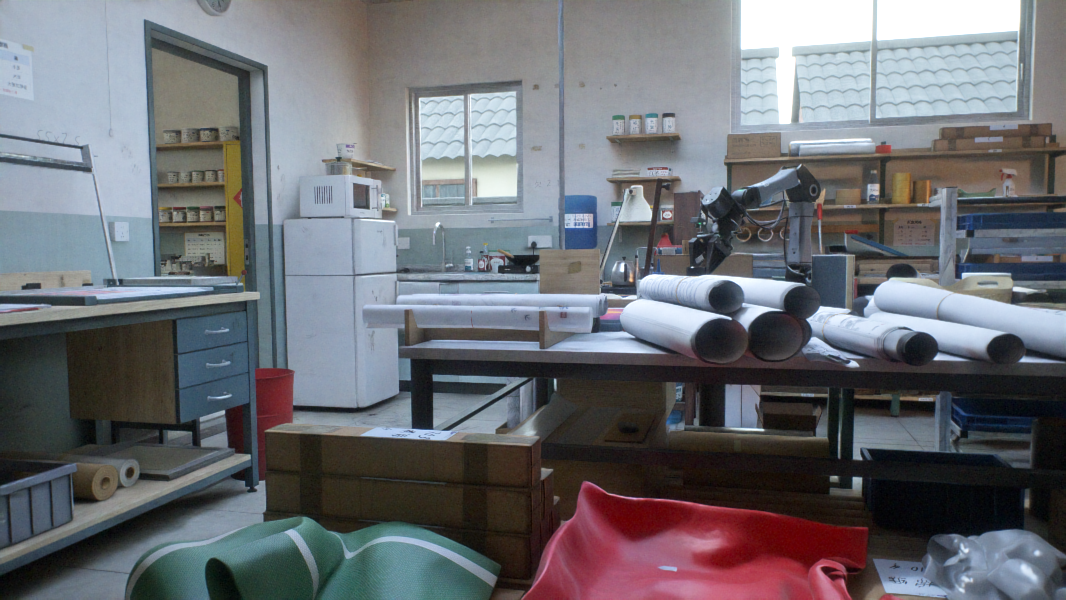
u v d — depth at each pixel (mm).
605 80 5677
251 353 3308
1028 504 2584
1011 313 1638
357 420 4748
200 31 4257
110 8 3656
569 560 1345
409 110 6129
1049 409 3266
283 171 5029
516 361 1795
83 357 2989
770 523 1446
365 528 1399
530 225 5893
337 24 5669
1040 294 2235
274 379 3490
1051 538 1939
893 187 5049
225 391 3149
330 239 4892
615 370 1766
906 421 4580
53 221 3368
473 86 5985
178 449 3309
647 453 1759
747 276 2479
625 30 5617
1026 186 5051
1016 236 2906
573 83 5737
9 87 3159
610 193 5725
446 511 1424
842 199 5115
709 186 5546
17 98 3196
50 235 3354
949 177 5159
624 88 5647
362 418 4804
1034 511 2437
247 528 1266
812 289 1614
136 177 3822
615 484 2287
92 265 3571
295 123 5157
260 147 4847
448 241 6065
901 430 4358
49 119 3344
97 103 3589
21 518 2325
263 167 4851
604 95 5687
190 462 3106
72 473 2697
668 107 5579
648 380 1749
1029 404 3285
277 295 4979
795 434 3081
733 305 1655
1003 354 1530
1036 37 4979
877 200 5069
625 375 1761
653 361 1716
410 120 6132
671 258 2518
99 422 3535
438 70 5989
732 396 4186
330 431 1518
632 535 1510
